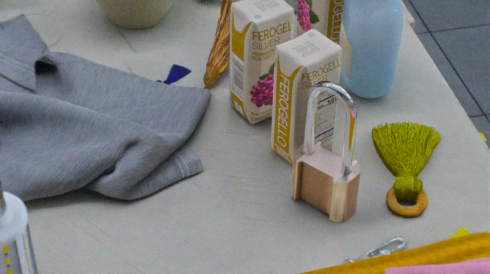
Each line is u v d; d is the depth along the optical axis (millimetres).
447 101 850
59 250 710
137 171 740
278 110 757
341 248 717
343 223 737
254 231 728
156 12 903
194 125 801
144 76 868
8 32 899
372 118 831
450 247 671
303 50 727
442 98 853
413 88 863
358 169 721
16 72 856
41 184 734
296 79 722
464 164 789
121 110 810
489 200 759
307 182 736
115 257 706
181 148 786
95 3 954
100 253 709
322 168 721
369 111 838
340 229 732
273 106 761
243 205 749
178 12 945
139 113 809
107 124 754
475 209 751
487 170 784
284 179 771
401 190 747
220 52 871
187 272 697
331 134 776
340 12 868
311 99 698
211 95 839
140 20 905
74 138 766
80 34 914
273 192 760
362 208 749
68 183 737
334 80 739
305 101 734
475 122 1992
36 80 855
